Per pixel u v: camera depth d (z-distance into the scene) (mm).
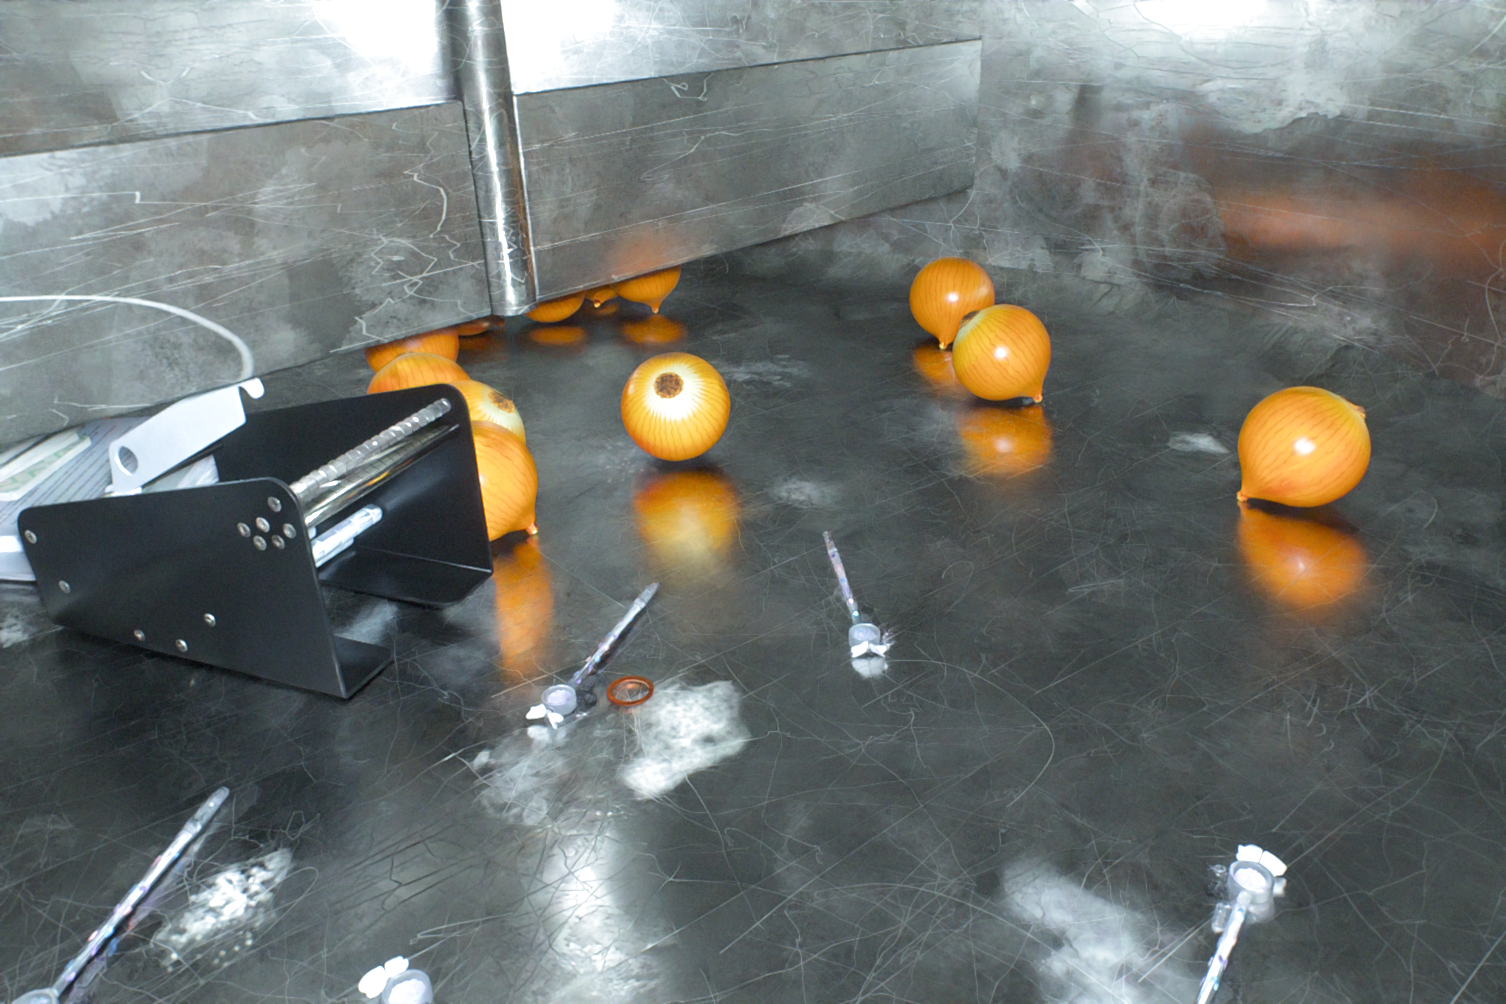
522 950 447
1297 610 660
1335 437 729
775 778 536
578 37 1303
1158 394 979
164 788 539
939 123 906
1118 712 577
